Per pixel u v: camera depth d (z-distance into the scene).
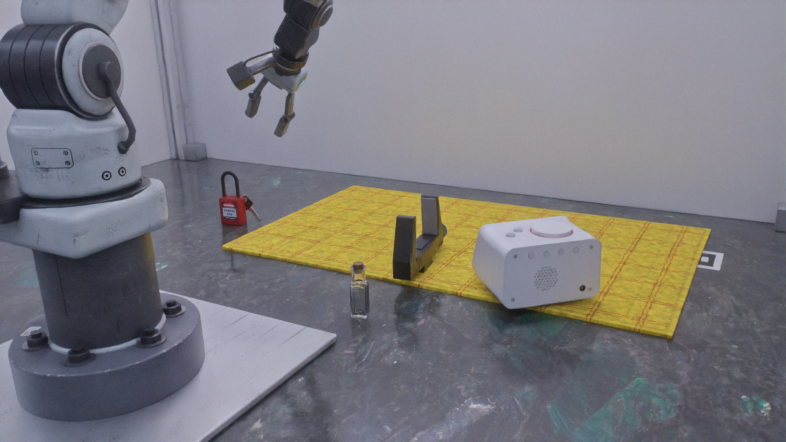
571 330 0.732
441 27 1.217
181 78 1.549
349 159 1.398
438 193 1.253
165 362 0.607
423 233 0.936
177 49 1.529
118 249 0.591
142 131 1.521
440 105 1.261
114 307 0.599
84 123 0.560
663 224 1.038
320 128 1.412
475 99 1.223
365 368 0.669
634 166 1.118
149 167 1.522
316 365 0.677
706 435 0.555
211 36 1.488
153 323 0.636
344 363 0.679
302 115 1.426
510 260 0.742
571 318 0.758
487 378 0.645
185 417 0.584
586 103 1.128
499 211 1.125
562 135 1.163
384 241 1.003
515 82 1.178
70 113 0.551
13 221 0.563
